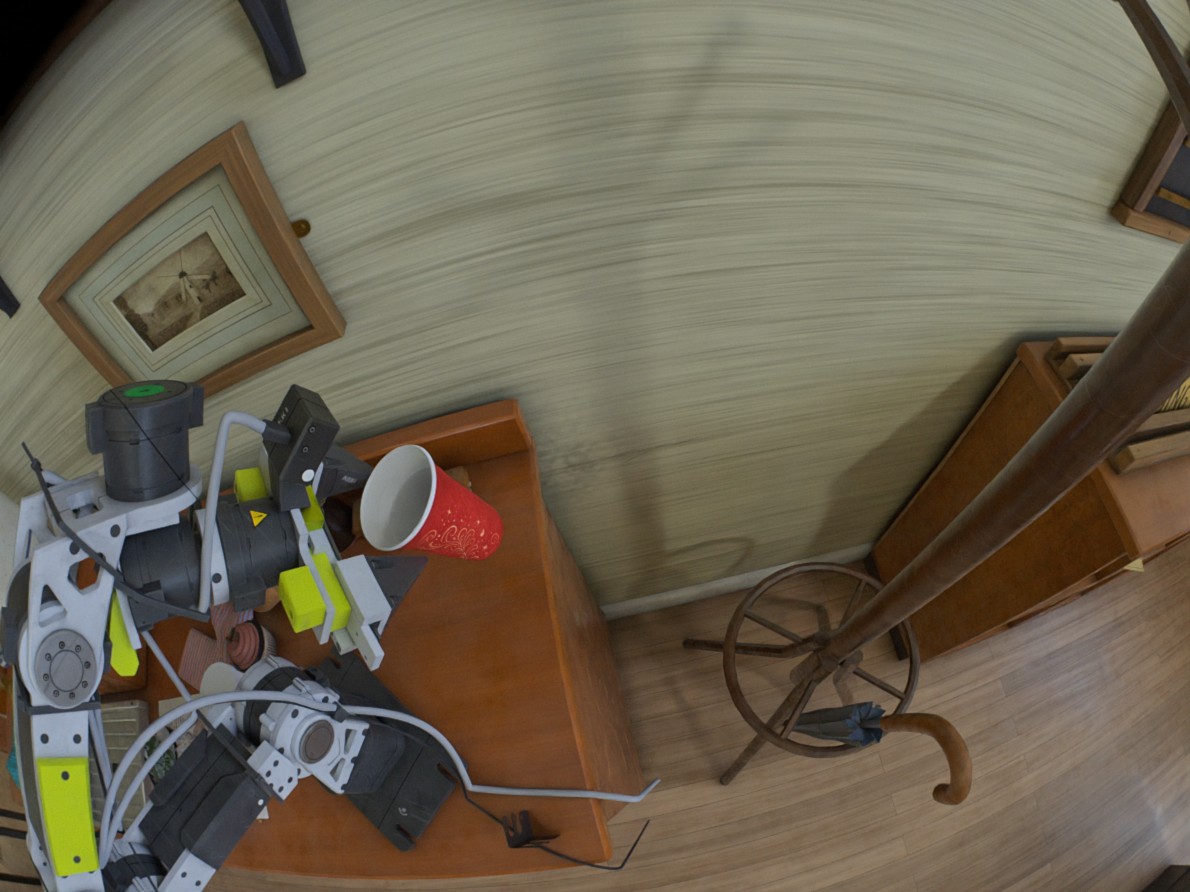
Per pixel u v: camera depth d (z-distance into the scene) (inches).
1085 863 43.03
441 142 10.93
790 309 21.93
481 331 18.39
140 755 13.85
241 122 6.80
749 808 47.42
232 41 4.40
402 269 14.48
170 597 6.71
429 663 18.95
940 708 52.08
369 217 12.14
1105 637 55.69
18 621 2.69
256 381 15.51
